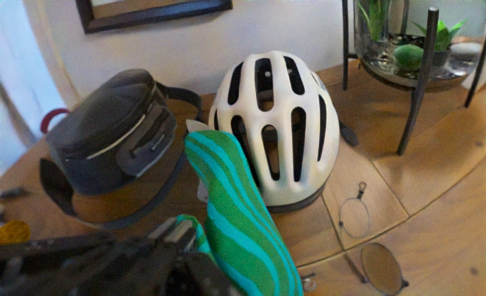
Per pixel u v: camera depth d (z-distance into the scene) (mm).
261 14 423
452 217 90
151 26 388
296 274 75
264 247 77
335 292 67
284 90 215
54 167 131
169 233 60
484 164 120
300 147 176
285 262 77
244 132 288
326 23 453
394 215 117
